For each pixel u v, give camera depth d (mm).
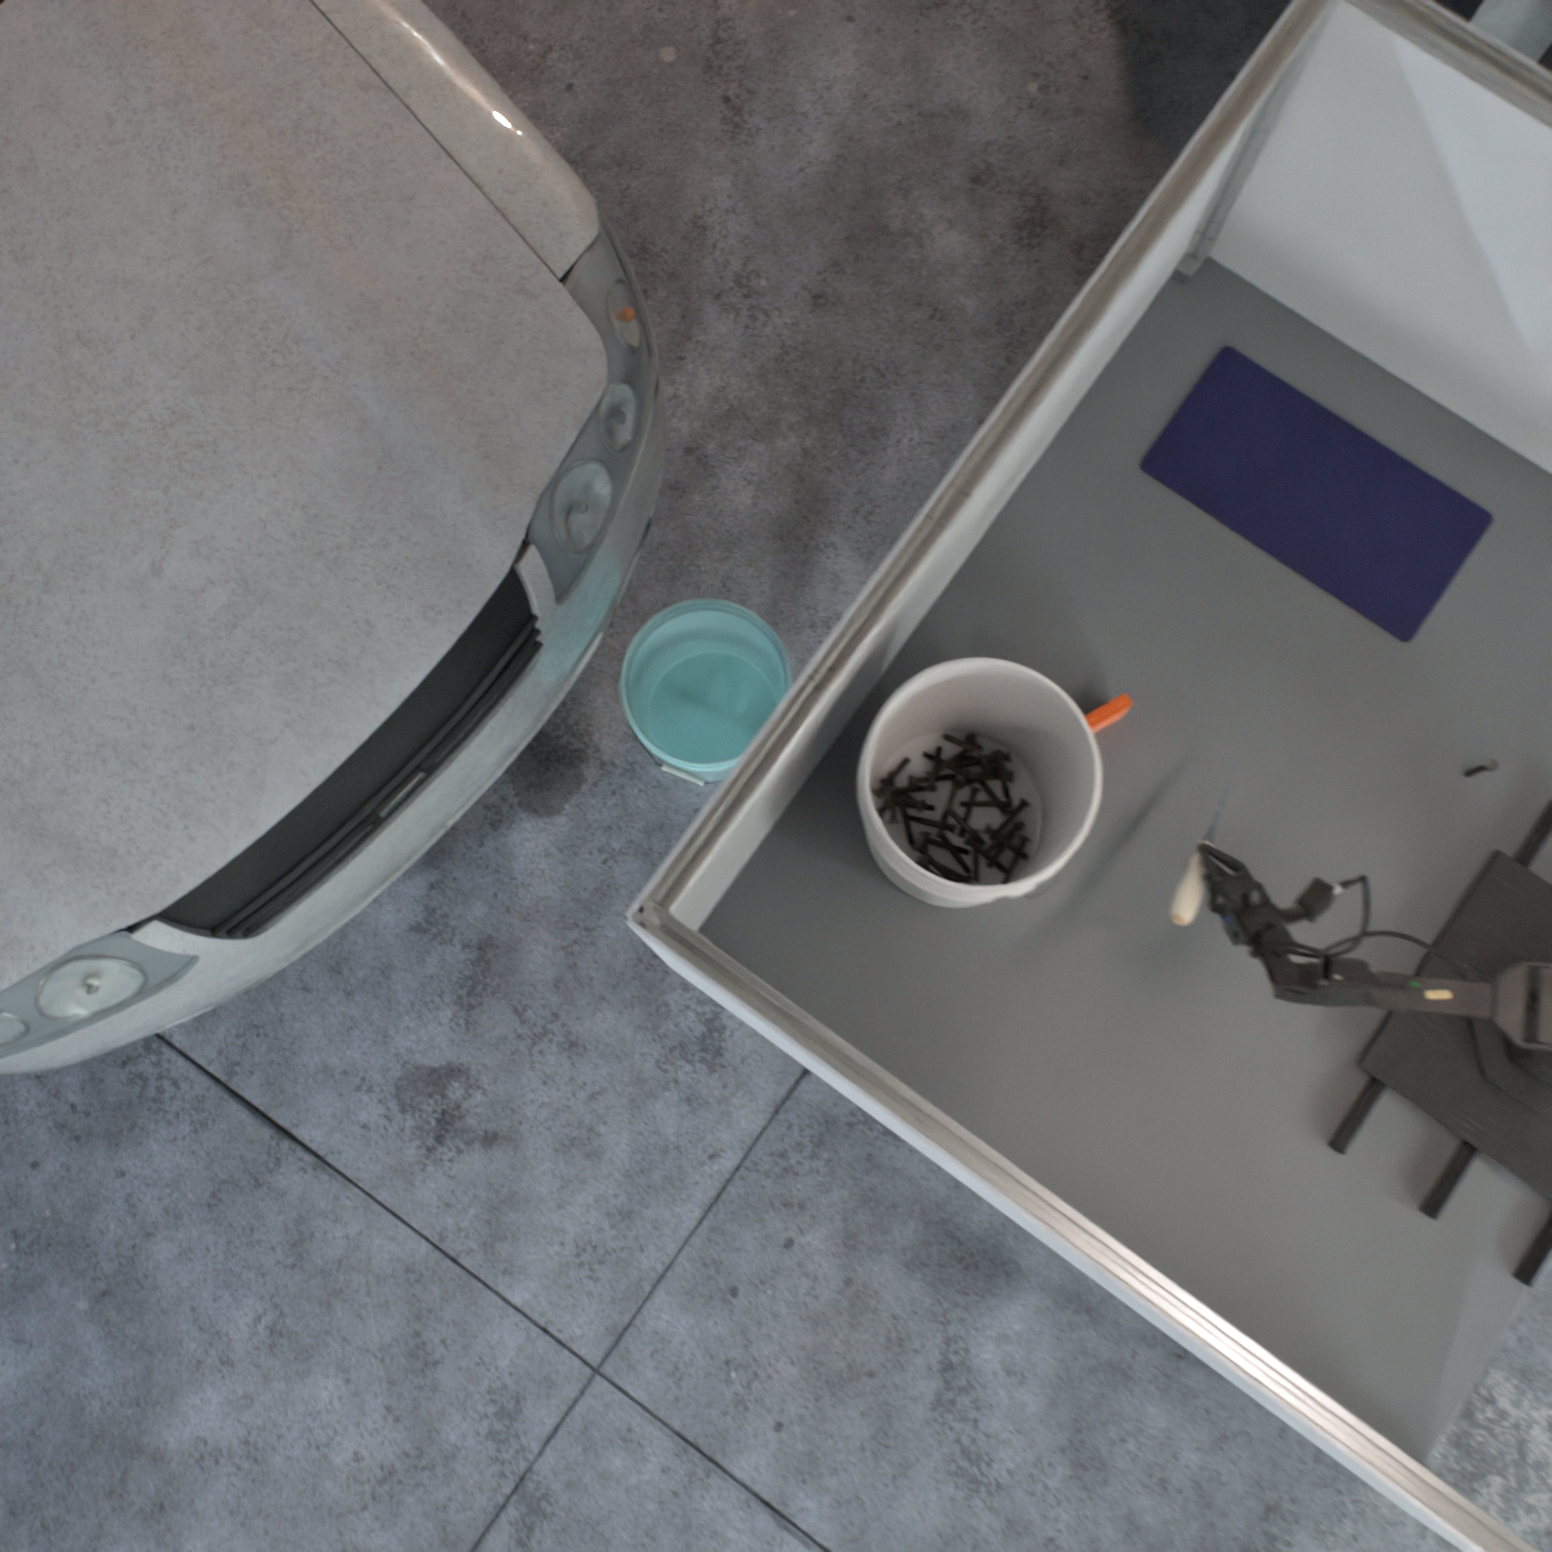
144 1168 3033
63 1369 2972
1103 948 2380
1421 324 2392
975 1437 2938
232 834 2268
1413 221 2220
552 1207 3014
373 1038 3072
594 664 3199
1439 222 2191
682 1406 2951
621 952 3097
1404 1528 2907
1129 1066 2349
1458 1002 1981
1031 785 2417
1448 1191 2296
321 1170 3030
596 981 3088
